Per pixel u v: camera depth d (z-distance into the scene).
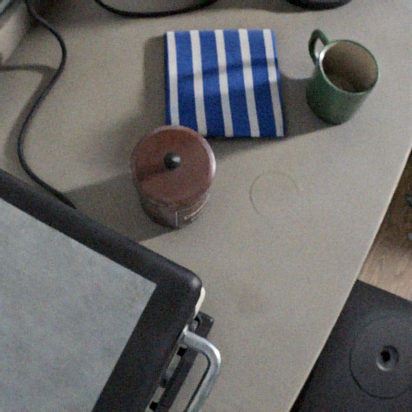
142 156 0.576
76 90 0.714
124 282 0.352
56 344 0.340
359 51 0.651
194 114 0.698
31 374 0.335
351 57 0.671
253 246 0.669
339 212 0.683
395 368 1.085
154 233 0.669
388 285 1.568
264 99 0.709
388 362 1.091
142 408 0.344
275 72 0.717
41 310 0.346
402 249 1.596
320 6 0.748
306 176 0.693
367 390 1.073
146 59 0.728
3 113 0.704
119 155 0.693
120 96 0.713
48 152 0.692
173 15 0.748
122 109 0.709
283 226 0.676
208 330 0.623
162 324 0.347
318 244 0.672
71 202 0.669
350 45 0.648
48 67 0.723
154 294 0.352
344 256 0.669
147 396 0.344
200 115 0.698
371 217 0.682
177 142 0.581
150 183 0.569
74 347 0.340
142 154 0.577
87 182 0.683
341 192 0.689
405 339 1.101
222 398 0.622
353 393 1.071
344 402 1.066
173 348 0.354
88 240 0.359
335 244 0.672
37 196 0.367
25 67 0.722
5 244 0.356
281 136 0.706
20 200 0.364
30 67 0.722
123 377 0.338
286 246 0.670
